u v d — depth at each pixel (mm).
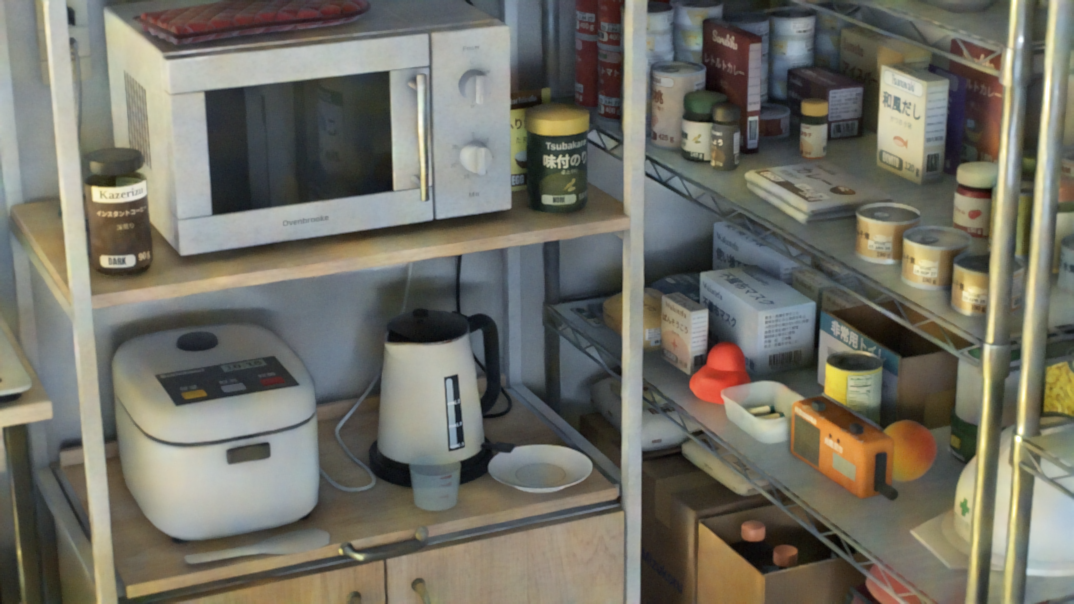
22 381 2523
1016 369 2204
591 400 3342
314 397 2806
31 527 2605
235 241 2650
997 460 2240
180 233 2617
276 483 2781
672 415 3202
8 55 2827
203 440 2720
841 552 2542
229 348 2902
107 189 2546
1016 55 2079
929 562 2462
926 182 2732
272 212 2659
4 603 3114
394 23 2717
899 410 2791
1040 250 2092
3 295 2963
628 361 2885
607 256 3355
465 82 2691
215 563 2738
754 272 3131
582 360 3398
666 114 2880
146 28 2667
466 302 3275
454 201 2760
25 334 2962
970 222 2515
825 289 3064
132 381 2798
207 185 2611
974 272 2254
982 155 2776
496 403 3239
